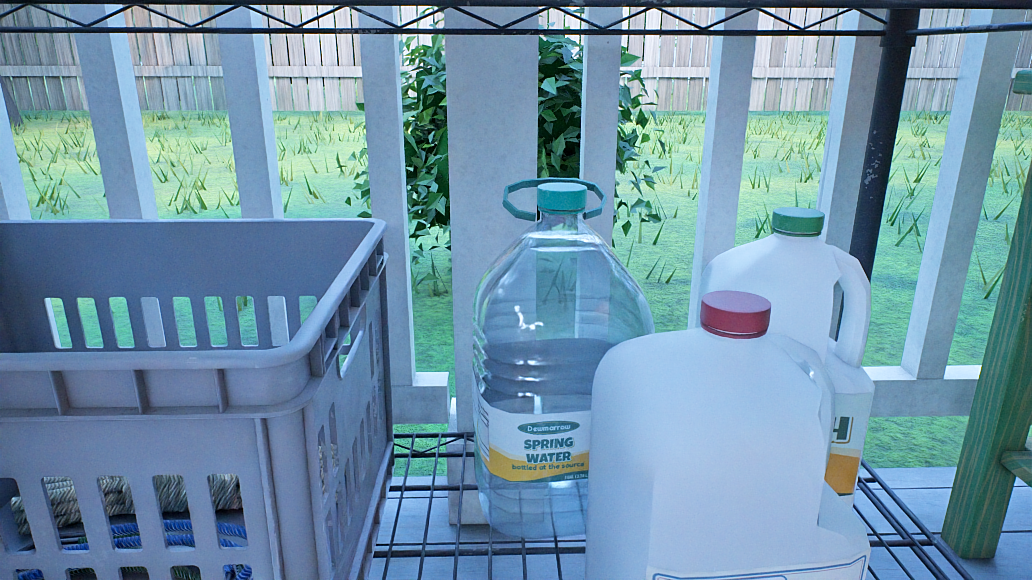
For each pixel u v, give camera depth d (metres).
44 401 0.351
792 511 0.377
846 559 0.394
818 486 0.374
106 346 0.655
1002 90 0.724
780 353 0.410
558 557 0.570
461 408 0.791
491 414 0.560
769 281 0.555
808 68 6.597
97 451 0.363
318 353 0.385
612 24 0.626
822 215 0.568
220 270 0.636
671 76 6.576
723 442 0.366
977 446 0.745
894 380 0.828
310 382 0.382
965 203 0.762
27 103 6.472
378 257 0.592
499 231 0.725
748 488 0.368
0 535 0.379
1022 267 0.679
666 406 0.384
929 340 0.815
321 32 0.619
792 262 0.561
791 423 0.373
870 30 0.636
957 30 0.555
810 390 0.388
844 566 0.395
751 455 0.366
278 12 6.294
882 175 0.669
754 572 0.387
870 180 0.675
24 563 0.386
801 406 0.380
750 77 0.710
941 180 0.781
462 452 0.767
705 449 0.365
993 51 0.711
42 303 0.640
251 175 0.725
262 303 0.647
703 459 0.364
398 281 0.768
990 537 0.765
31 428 0.358
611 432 0.423
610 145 0.728
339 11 6.309
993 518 0.757
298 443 0.375
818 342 0.557
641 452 0.379
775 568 0.388
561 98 1.347
